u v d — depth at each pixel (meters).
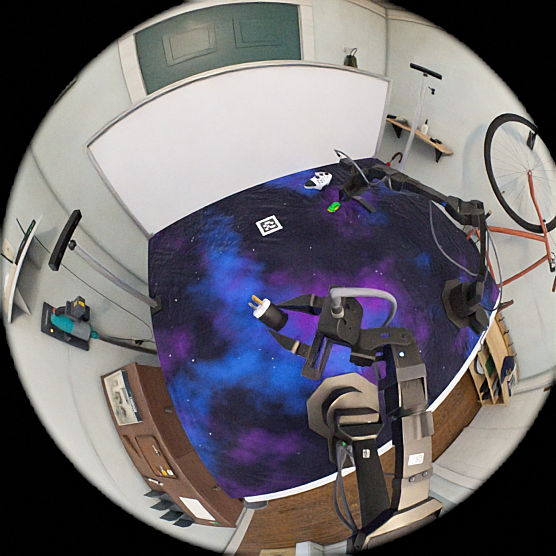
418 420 0.112
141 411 0.398
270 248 0.653
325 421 0.331
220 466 0.292
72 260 0.507
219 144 0.589
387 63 0.558
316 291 0.564
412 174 1.199
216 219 0.750
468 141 0.531
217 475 0.269
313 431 0.361
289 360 0.468
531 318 0.351
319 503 0.530
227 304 0.558
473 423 0.565
